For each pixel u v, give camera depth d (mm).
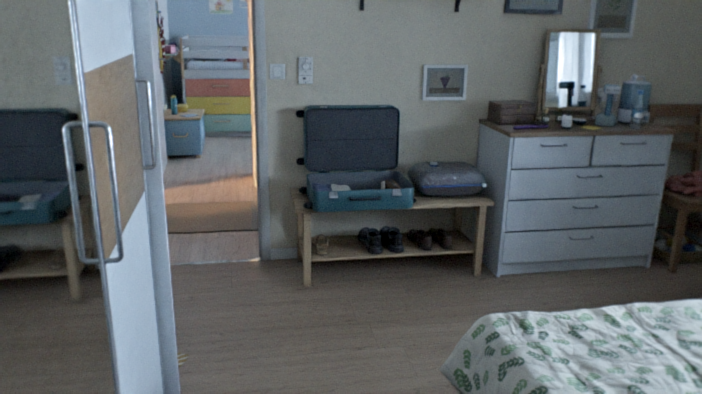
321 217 3680
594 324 1776
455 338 2833
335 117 3397
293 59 3372
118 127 1581
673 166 4018
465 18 3475
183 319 2963
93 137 1315
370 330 2892
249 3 4746
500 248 3446
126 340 1581
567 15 3578
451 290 3324
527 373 1520
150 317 1972
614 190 3465
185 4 7619
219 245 3901
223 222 4307
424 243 3453
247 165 5920
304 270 3300
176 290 3267
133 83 1821
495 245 3503
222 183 5293
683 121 3930
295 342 2775
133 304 1694
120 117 1611
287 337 2817
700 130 3838
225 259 3684
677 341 1690
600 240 3549
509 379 1548
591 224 3506
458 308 3122
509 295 3276
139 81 1842
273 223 3637
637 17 3660
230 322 2943
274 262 3653
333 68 3426
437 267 3622
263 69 3345
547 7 3531
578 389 1465
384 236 3570
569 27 3602
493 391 1614
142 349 1806
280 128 3474
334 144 3439
